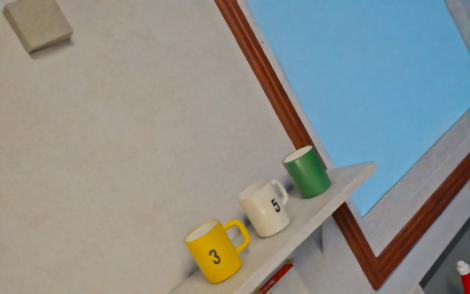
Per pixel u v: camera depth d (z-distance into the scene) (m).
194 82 1.174
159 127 1.103
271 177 1.247
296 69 1.444
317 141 1.358
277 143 1.278
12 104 0.945
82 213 0.979
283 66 1.419
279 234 1.019
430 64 1.805
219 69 1.220
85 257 0.967
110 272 0.988
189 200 1.111
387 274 1.381
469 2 1.955
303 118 1.345
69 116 0.999
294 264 1.238
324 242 1.274
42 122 0.969
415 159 1.664
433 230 1.552
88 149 1.008
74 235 0.963
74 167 0.986
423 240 1.518
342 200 1.060
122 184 1.033
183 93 1.152
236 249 0.979
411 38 1.771
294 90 1.425
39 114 0.968
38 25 0.960
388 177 1.576
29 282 0.907
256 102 1.264
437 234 1.559
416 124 1.701
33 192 0.937
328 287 1.284
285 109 1.289
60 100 0.995
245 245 0.978
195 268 1.089
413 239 1.466
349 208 1.378
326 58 1.520
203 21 1.219
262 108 1.271
